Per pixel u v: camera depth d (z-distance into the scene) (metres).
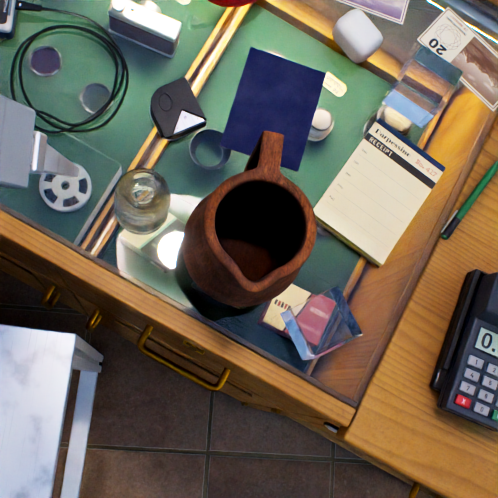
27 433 0.823
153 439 1.661
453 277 0.869
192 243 0.712
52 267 0.894
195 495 1.655
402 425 0.826
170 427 1.672
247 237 0.825
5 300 1.660
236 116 0.858
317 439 1.725
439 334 0.853
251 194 0.753
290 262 0.655
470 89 0.919
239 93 0.864
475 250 0.881
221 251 0.645
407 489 1.740
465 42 0.930
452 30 0.930
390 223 0.858
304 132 0.869
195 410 1.689
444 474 0.824
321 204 0.847
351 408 0.820
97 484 1.623
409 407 0.831
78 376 1.658
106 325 1.532
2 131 0.403
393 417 0.826
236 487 1.673
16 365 0.834
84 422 1.510
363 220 0.852
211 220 0.651
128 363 1.682
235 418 1.701
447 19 0.932
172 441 1.667
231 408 1.704
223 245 0.819
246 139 0.855
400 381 0.835
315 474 1.710
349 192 0.856
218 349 0.806
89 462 1.629
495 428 0.796
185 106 0.827
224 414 1.698
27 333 0.842
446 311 0.860
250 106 0.864
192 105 0.829
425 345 0.848
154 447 1.658
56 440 0.827
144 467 1.647
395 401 0.830
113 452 1.641
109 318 1.255
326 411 0.814
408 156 0.877
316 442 1.723
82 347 0.976
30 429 0.824
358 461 1.734
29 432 0.823
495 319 0.805
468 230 0.884
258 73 0.873
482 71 0.927
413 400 0.834
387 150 0.874
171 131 0.819
